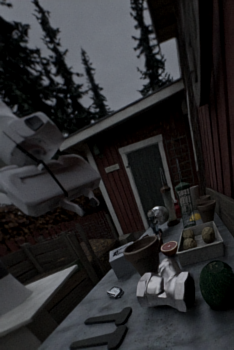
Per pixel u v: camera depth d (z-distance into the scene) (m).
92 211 4.095
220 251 0.416
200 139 1.348
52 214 3.073
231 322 0.232
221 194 0.669
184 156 3.350
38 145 0.302
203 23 0.351
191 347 0.214
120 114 2.779
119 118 2.803
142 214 3.899
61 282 0.508
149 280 0.286
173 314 0.279
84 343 0.265
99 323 0.311
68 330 0.319
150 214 0.646
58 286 0.486
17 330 0.440
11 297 0.427
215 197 0.806
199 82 0.494
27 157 0.290
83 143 3.263
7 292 0.422
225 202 0.551
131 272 0.488
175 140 3.269
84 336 0.291
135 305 0.332
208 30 0.362
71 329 0.320
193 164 3.469
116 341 0.249
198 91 0.554
